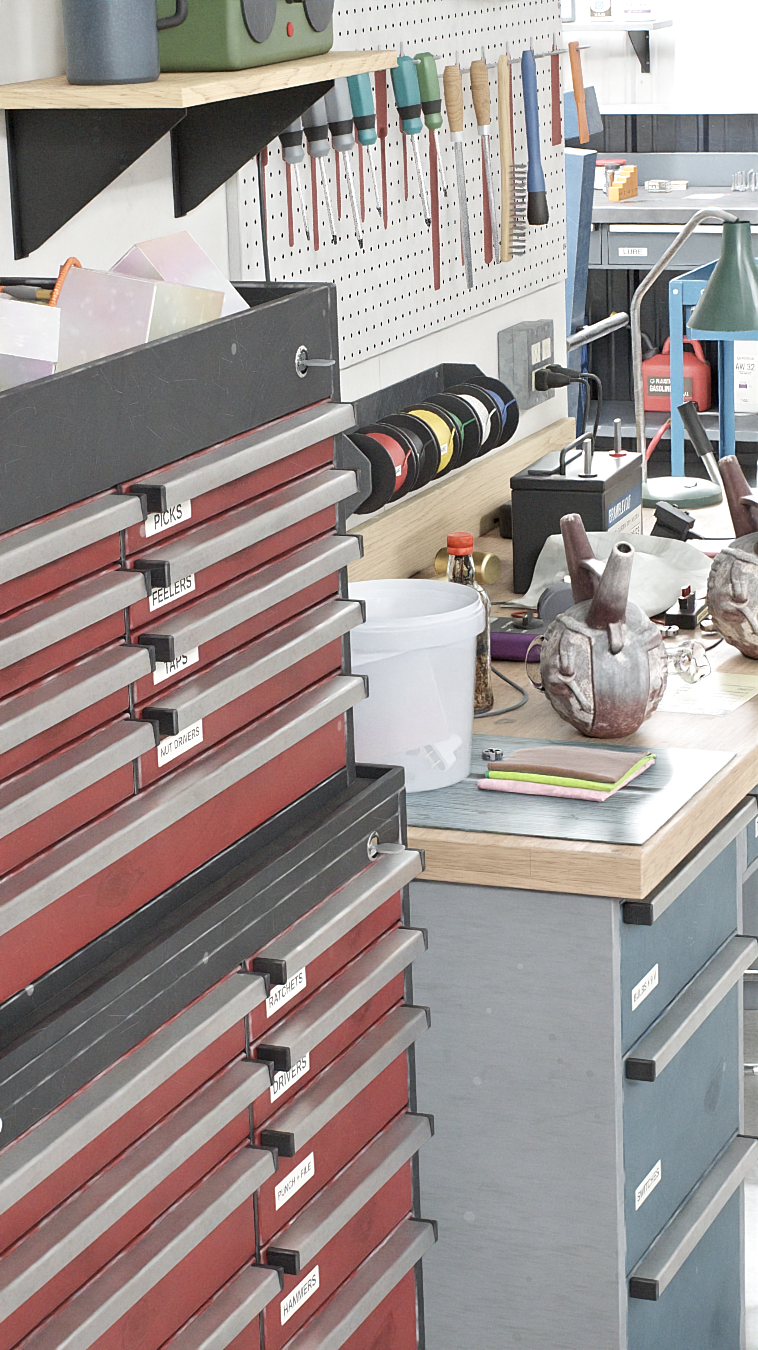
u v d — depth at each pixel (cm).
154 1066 250.8
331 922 283.0
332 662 295.1
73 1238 239.4
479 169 445.0
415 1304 316.8
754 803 346.9
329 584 293.3
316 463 288.7
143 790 260.4
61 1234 239.1
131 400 253.4
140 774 259.3
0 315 248.7
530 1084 319.1
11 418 235.3
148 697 261.1
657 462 986.8
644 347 982.4
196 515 265.9
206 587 268.6
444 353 442.4
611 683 341.6
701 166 957.0
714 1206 342.0
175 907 266.9
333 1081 288.7
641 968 320.9
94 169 322.2
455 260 438.5
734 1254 361.6
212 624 263.7
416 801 326.6
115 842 249.6
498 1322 327.4
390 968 296.6
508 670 379.2
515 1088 319.9
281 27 337.7
